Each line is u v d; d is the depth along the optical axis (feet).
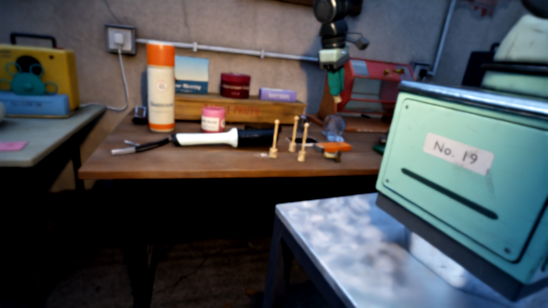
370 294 1.068
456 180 1.001
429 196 1.102
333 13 2.283
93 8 3.712
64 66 3.162
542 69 0.968
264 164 2.494
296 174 2.479
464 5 5.156
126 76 4.096
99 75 3.998
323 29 2.427
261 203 5.457
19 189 4.226
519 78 1.045
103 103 4.136
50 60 3.098
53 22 3.648
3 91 2.966
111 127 4.278
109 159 2.233
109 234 4.855
